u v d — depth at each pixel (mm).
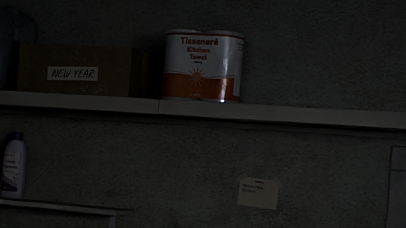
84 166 2781
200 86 2479
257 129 2598
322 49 2576
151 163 2713
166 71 2519
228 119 2547
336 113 2267
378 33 2530
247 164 2620
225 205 2631
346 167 2529
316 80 2575
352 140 2529
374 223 2493
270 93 2614
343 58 2556
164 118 2689
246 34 2650
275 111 2316
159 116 2681
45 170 2822
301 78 2589
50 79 2559
